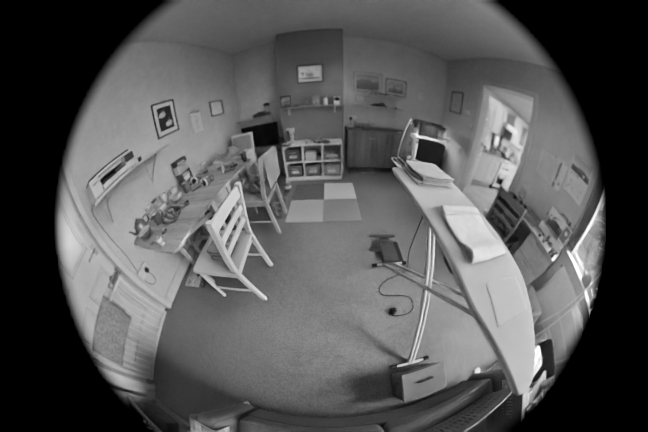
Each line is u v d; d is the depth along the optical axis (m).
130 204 0.575
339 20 0.892
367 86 2.011
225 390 0.513
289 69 1.602
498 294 0.250
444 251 0.415
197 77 0.952
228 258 0.735
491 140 2.269
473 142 1.627
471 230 0.435
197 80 0.979
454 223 0.455
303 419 0.383
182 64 0.608
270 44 1.384
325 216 1.891
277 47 1.306
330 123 2.251
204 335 0.814
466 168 1.949
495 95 1.456
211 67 1.090
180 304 0.960
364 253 1.487
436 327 0.888
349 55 1.630
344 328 0.981
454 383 0.487
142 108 0.432
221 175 1.241
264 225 1.801
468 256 0.357
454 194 0.628
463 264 0.348
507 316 0.191
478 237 0.406
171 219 0.776
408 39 1.125
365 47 1.500
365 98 2.170
